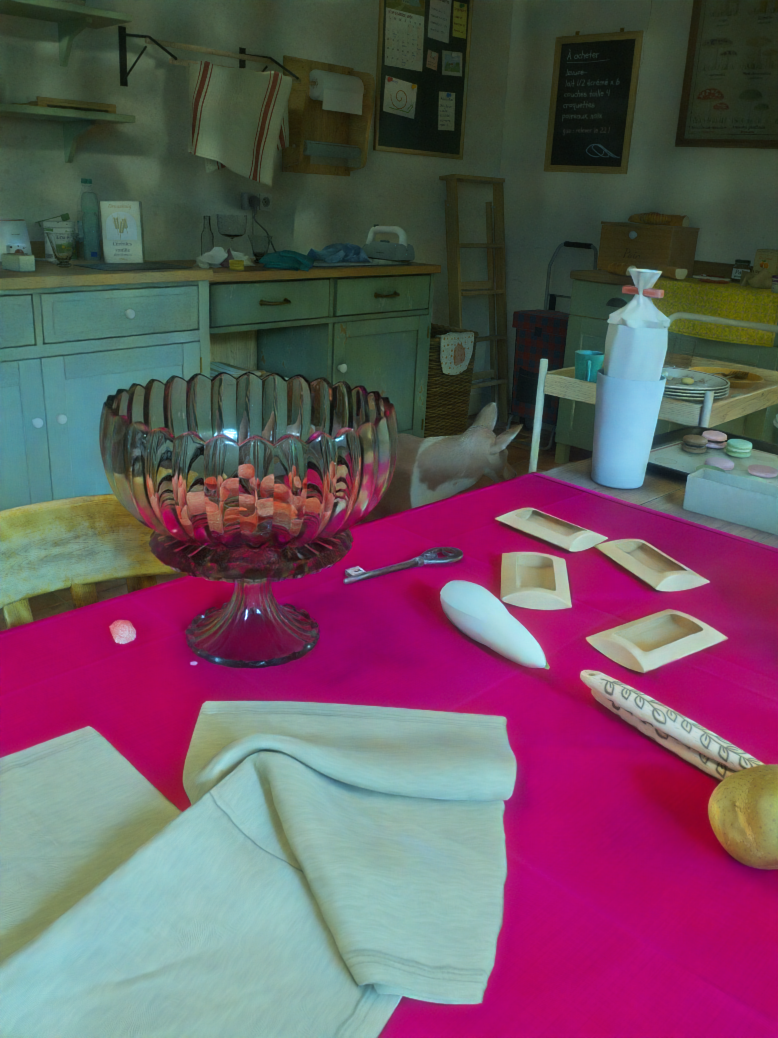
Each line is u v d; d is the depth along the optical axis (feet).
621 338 3.998
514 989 1.485
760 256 11.795
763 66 11.523
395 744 2.066
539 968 1.530
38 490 8.155
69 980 1.397
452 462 7.278
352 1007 1.420
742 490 3.771
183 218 10.618
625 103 12.982
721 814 1.774
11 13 8.401
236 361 11.685
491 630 2.545
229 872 1.629
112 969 1.444
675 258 12.147
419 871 1.669
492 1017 1.429
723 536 3.655
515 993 1.477
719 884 1.742
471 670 2.514
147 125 9.932
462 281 14.874
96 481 8.620
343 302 10.842
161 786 1.953
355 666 2.502
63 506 3.012
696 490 3.912
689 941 1.598
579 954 1.563
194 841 1.647
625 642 2.587
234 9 10.322
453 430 13.527
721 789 1.815
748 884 1.743
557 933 1.608
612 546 3.348
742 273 11.306
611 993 1.483
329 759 1.901
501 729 2.215
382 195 12.962
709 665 2.606
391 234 13.323
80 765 1.984
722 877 1.761
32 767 1.966
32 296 7.617
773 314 10.509
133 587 3.298
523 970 1.524
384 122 12.555
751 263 12.269
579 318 12.436
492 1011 1.441
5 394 7.696
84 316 8.011
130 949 1.482
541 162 14.211
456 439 7.286
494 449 7.173
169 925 1.539
